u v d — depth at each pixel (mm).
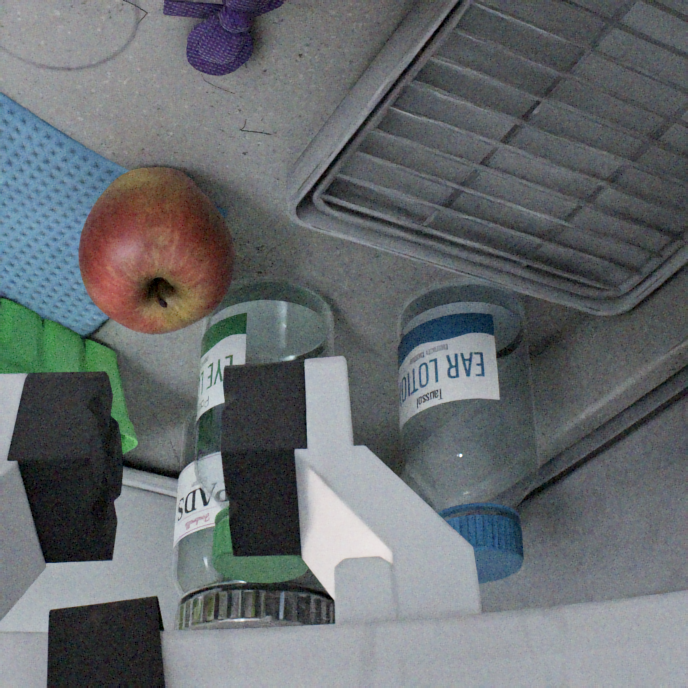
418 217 499
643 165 465
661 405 507
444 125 435
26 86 463
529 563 560
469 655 93
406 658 94
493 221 499
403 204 494
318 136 461
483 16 412
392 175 481
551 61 426
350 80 448
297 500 134
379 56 426
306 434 133
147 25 434
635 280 500
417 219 499
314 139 464
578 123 449
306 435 133
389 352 590
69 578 631
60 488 136
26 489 136
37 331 569
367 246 488
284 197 503
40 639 102
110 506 143
